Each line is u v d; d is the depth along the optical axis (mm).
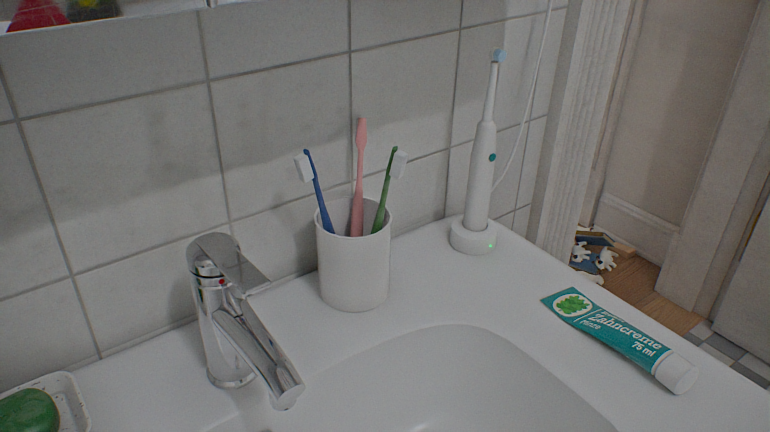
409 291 666
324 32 564
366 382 615
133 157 507
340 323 620
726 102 1614
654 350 556
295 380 433
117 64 465
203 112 527
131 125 494
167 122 511
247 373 547
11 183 458
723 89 1756
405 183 730
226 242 475
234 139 558
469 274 693
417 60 651
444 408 667
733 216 1704
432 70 671
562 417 571
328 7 555
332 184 658
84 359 568
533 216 932
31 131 450
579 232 2066
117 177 507
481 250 720
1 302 495
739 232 1705
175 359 574
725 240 1746
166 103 503
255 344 455
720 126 1647
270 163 595
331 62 584
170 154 526
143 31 466
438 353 643
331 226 592
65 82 449
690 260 1845
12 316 506
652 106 1957
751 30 1508
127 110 486
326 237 590
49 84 443
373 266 606
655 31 1868
